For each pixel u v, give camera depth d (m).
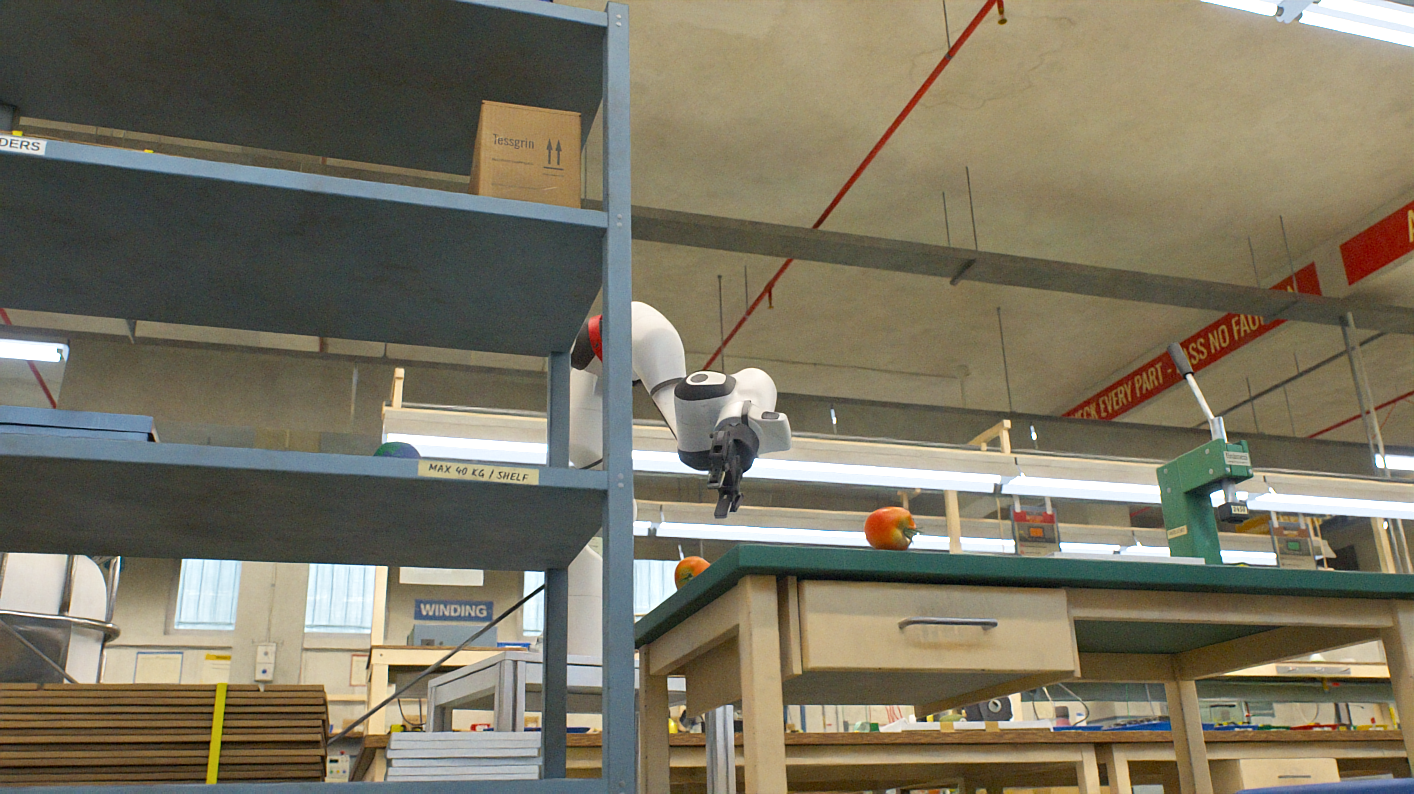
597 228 1.672
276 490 1.490
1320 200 6.062
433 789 1.353
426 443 4.058
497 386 5.924
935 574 1.510
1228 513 1.952
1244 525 8.751
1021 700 4.906
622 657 1.470
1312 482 5.085
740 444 1.960
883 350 7.689
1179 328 7.522
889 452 4.490
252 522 1.622
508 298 1.869
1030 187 5.844
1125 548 5.870
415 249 1.710
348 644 9.076
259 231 1.647
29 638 2.614
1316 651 1.907
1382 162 5.739
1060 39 4.776
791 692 1.725
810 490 10.608
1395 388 8.677
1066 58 4.893
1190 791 2.145
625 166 1.715
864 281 6.747
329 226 1.641
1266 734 4.147
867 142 5.423
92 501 1.507
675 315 7.084
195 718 1.346
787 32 4.677
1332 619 1.729
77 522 1.593
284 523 1.632
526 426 4.080
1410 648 1.742
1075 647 1.575
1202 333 7.358
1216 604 1.675
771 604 1.458
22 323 6.881
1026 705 10.716
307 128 2.010
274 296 1.835
